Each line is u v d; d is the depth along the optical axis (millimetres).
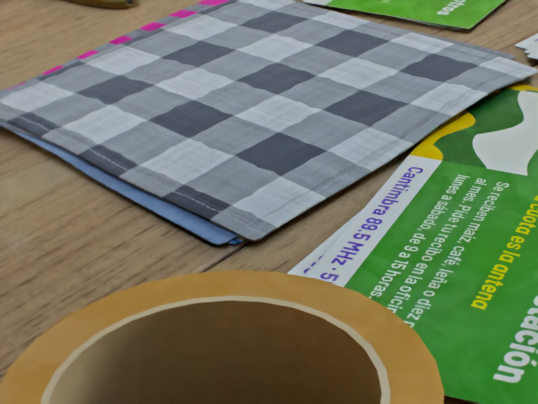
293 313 285
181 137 464
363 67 524
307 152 450
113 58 545
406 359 264
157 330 285
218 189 427
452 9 597
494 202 417
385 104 488
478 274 376
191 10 606
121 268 388
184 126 472
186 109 486
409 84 506
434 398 251
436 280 373
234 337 293
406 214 411
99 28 594
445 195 423
